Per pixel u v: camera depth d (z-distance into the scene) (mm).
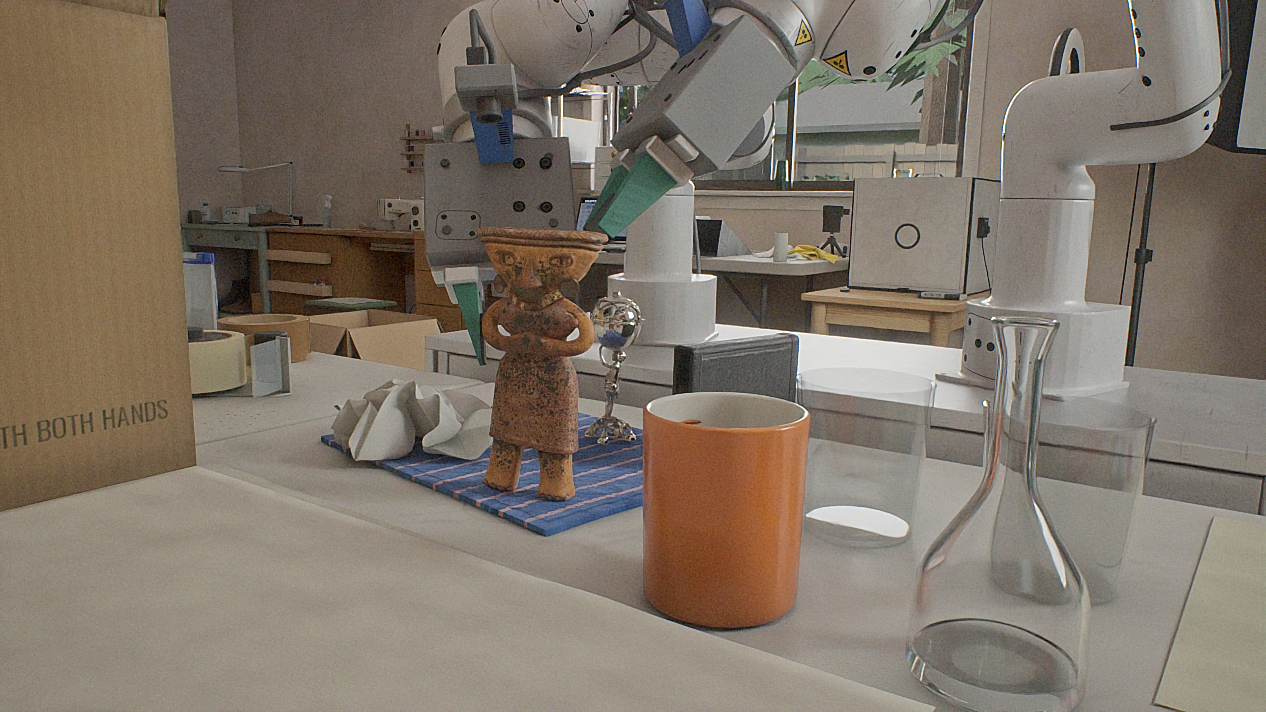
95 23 515
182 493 497
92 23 514
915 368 923
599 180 4152
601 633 343
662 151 545
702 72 536
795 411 436
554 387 556
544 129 630
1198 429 682
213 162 5998
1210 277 3029
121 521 453
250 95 5991
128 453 558
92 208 524
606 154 4110
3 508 503
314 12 5505
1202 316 3057
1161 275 3110
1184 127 706
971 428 727
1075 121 762
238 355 885
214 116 5968
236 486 511
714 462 392
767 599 408
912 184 3106
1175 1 654
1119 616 430
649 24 683
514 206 590
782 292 3945
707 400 463
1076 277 806
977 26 3336
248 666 315
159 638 334
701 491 396
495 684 305
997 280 839
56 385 518
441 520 543
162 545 423
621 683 308
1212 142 2375
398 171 5260
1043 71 3238
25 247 497
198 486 510
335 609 359
